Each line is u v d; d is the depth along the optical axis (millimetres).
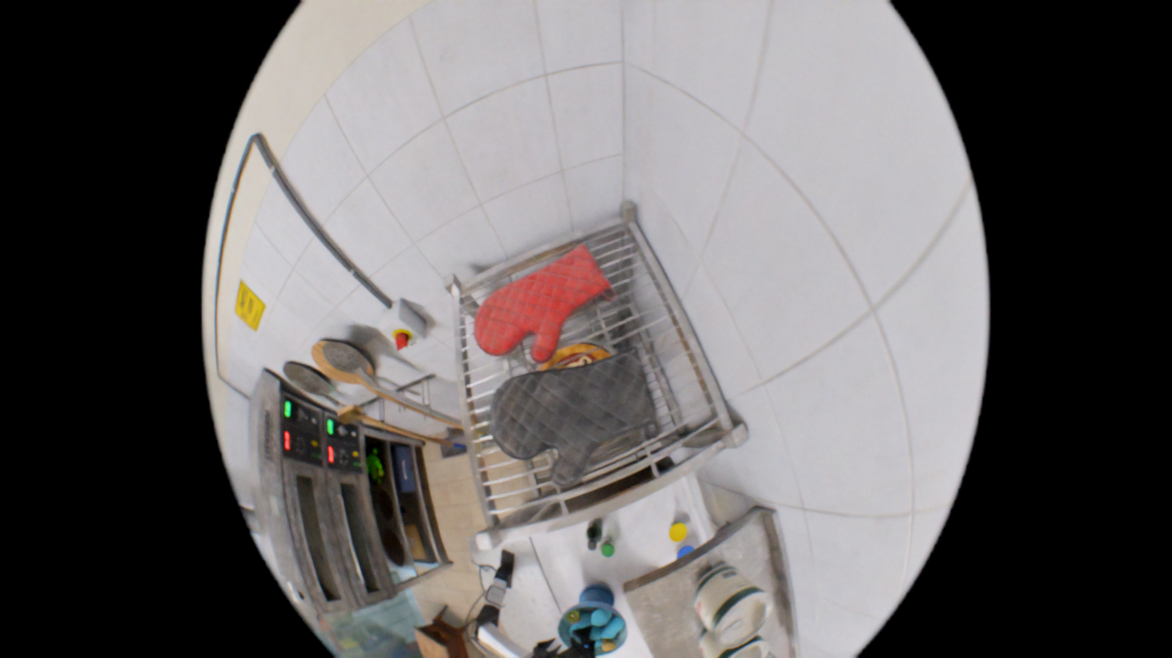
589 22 248
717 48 148
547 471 1613
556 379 390
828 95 71
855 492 93
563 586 638
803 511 179
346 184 243
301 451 363
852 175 83
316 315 363
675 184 354
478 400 1405
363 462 866
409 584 639
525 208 528
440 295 611
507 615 567
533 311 446
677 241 415
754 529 262
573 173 504
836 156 91
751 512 294
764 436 279
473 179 413
